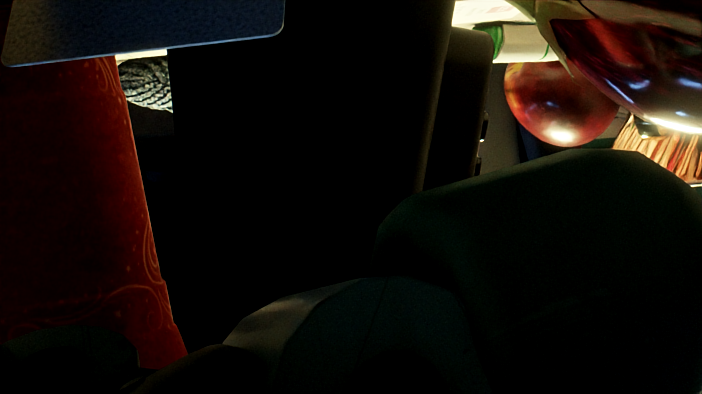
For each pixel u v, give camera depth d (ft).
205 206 1.254
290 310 0.447
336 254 1.263
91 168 1.474
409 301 0.441
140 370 0.578
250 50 1.258
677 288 0.467
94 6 1.067
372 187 1.268
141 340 1.470
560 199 0.470
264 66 1.259
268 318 0.460
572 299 0.453
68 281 1.441
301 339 0.427
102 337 0.594
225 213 1.254
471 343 0.446
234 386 0.425
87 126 1.480
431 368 0.438
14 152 1.444
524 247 0.455
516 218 0.462
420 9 1.275
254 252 1.256
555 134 3.340
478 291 0.446
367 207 1.267
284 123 1.260
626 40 1.731
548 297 0.451
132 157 1.530
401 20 1.273
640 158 0.495
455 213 0.462
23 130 1.449
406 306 0.441
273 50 1.260
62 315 1.431
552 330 0.449
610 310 0.457
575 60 1.788
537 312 0.448
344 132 1.266
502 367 0.444
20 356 0.586
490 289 0.446
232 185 1.255
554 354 0.449
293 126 1.261
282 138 1.260
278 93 1.260
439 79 1.285
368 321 0.435
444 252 0.454
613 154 0.494
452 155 1.323
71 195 1.456
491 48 1.342
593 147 3.681
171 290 7.470
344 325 0.433
